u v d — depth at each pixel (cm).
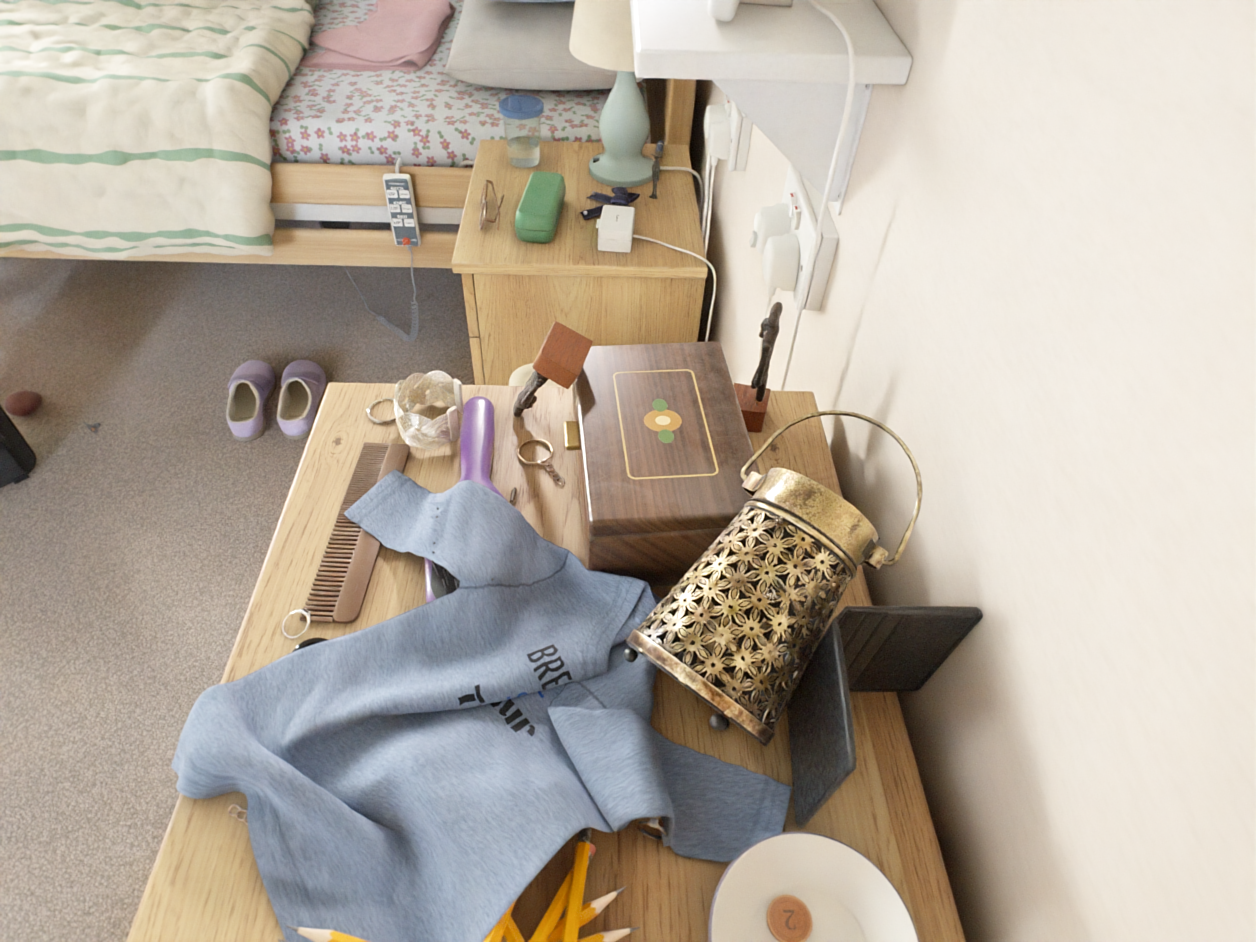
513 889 40.6
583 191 148.6
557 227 139.6
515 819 43.2
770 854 44.8
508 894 40.5
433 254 187.5
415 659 54.1
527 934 43.5
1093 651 36.6
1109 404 35.7
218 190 165.9
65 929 118.2
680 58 57.8
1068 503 38.6
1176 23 32.0
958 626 47.4
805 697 48.6
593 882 45.3
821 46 58.9
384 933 43.1
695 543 55.8
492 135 173.7
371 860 44.7
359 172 172.9
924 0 56.5
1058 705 39.2
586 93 187.3
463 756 47.2
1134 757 33.8
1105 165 36.2
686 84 159.4
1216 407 29.6
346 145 174.3
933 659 50.7
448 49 202.8
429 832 44.7
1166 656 32.0
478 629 54.9
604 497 54.7
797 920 43.5
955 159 51.2
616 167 150.1
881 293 63.9
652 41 58.5
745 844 46.6
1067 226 39.0
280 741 49.2
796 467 68.3
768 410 73.1
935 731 52.9
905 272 59.1
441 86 186.6
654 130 218.6
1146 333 33.4
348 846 45.0
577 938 43.4
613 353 65.5
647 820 47.8
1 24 186.3
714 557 48.0
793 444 70.2
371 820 46.8
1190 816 30.7
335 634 55.7
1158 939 32.3
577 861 43.8
